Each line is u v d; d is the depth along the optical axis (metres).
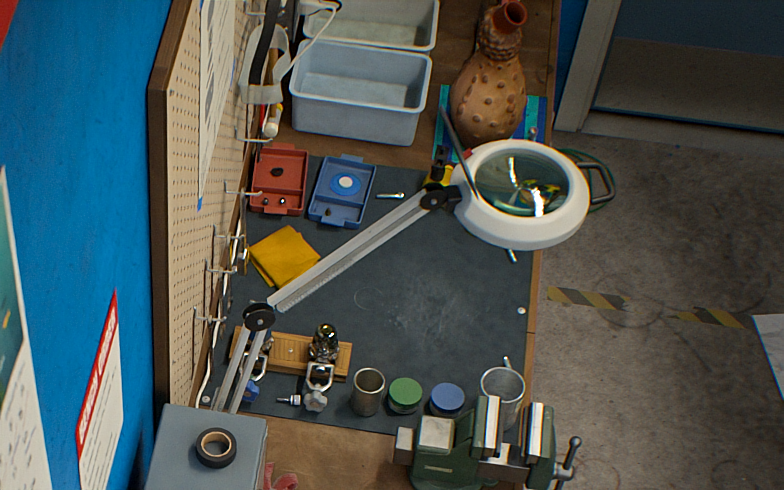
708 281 3.999
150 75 1.821
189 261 2.268
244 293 2.822
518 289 2.819
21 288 1.322
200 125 2.139
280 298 2.174
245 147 2.848
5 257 1.238
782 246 4.064
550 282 4.005
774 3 3.951
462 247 2.879
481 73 2.857
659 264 4.035
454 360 2.728
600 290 3.987
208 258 2.519
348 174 2.979
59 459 1.622
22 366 1.357
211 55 2.139
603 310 3.949
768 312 3.938
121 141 1.697
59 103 1.356
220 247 2.683
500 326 2.770
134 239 1.894
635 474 3.662
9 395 1.326
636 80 4.237
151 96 1.806
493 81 2.853
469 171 2.065
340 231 2.906
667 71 4.191
